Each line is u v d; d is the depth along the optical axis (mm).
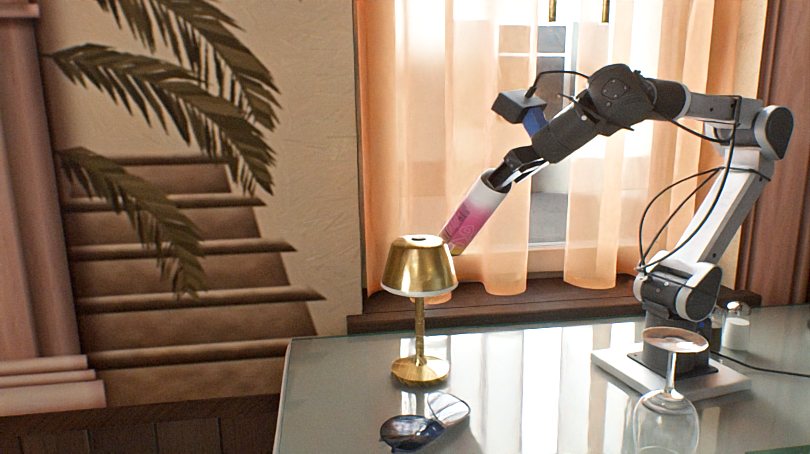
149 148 916
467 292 1148
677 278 782
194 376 1009
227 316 995
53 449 996
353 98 949
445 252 775
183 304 979
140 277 957
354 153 969
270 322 1010
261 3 896
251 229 969
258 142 941
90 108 890
